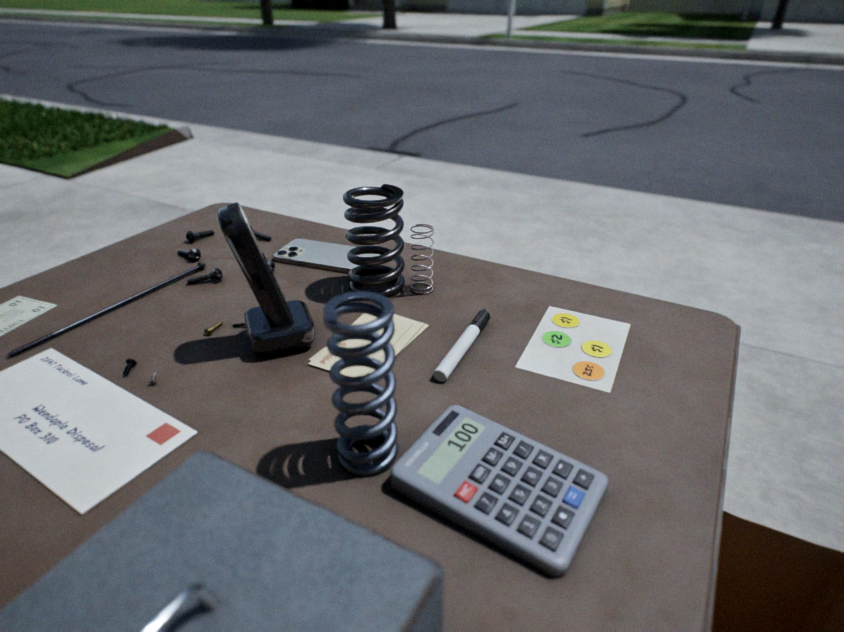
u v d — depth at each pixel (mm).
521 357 594
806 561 782
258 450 477
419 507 425
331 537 301
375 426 431
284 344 585
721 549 841
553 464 444
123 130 4351
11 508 424
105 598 271
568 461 448
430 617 283
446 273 764
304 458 469
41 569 380
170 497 324
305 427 501
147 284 735
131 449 475
